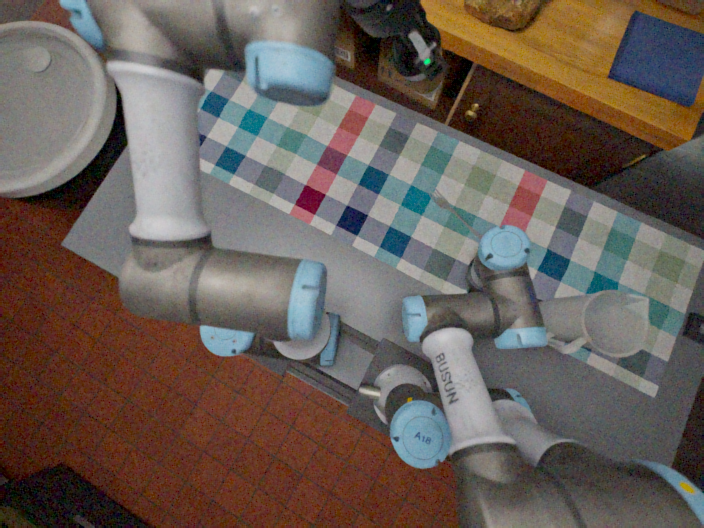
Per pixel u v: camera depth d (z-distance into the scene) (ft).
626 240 2.253
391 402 1.608
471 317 1.176
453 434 0.901
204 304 0.767
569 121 2.114
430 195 2.314
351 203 2.360
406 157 2.407
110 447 4.348
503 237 1.239
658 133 1.797
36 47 2.808
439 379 1.038
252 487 4.211
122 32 0.602
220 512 4.173
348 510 4.132
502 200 2.329
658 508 0.664
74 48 2.731
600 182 2.584
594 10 1.894
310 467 4.231
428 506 4.112
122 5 0.587
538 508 0.676
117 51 0.616
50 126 2.685
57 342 4.608
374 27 0.924
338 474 4.206
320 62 0.623
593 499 0.684
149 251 0.754
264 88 0.647
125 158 2.486
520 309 1.178
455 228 2.304
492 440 0.807
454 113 2.611
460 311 1.184
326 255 2.309
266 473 4.235
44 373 4.540
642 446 2.039
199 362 4.501
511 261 1.201
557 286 2.214
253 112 2.503
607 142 2.118
